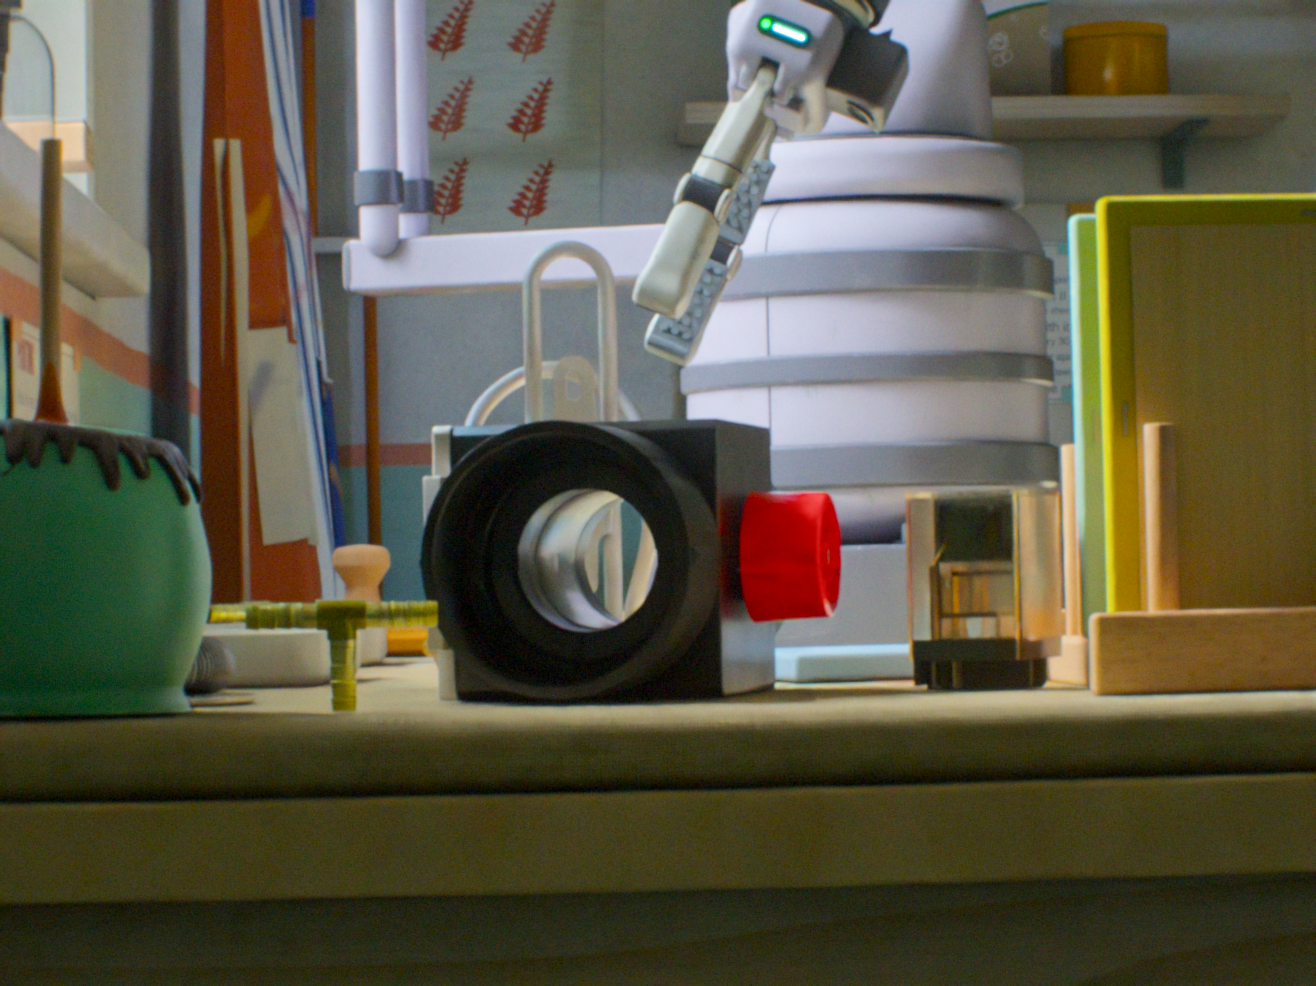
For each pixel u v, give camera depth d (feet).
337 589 10.325
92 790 3.161
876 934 3.262
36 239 6.122
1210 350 3.376
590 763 3.168
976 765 3.180
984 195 5.420
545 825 3.152
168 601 3.294
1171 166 13.243
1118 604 3.368
